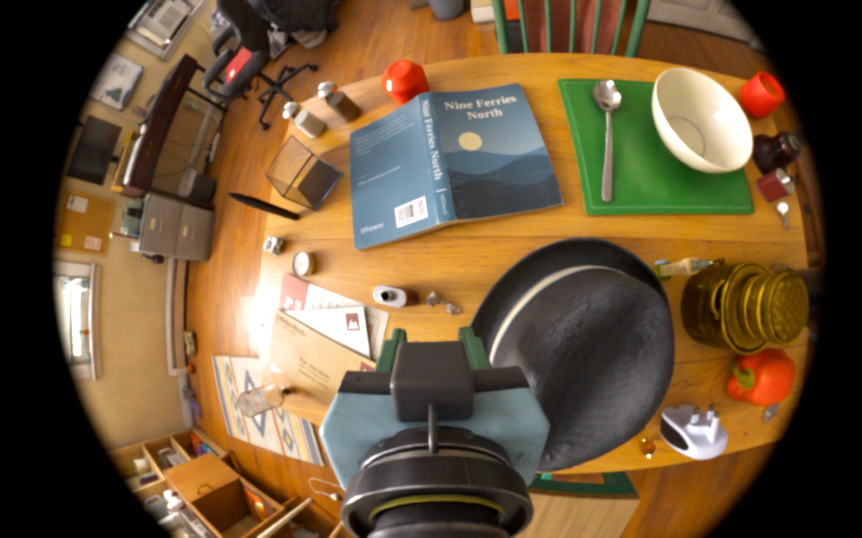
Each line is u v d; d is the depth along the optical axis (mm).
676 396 221
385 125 361
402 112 346
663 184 255
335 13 1706
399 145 342
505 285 299
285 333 382
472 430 89
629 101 276
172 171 1591
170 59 1253
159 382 1387
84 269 861
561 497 282
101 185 889
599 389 176
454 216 294
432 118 319
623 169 273
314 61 1613
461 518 54
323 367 354
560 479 823
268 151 1572
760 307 122
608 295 171
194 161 1734
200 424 1574
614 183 275
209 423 1520
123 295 1183
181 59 1107
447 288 324
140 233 1087
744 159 168
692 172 241
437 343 121
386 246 355
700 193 236
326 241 386
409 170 329
